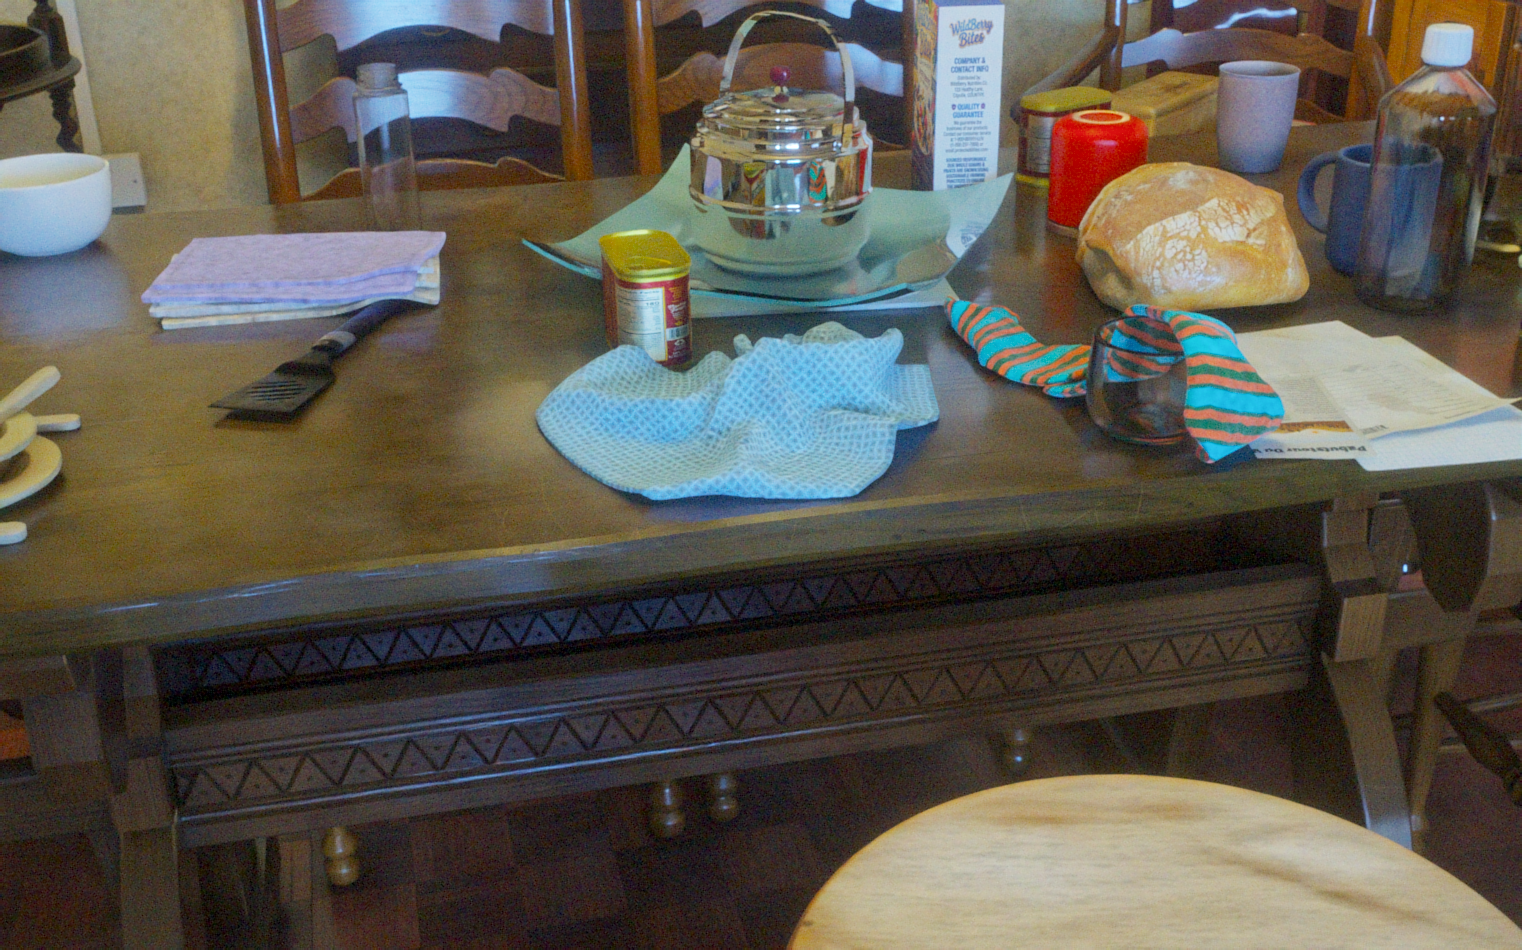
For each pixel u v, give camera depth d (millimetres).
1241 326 1330
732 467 1060
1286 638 1557
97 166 1609
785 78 1406
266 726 1367
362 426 1183
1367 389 1204
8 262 1548
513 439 1157
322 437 1166
